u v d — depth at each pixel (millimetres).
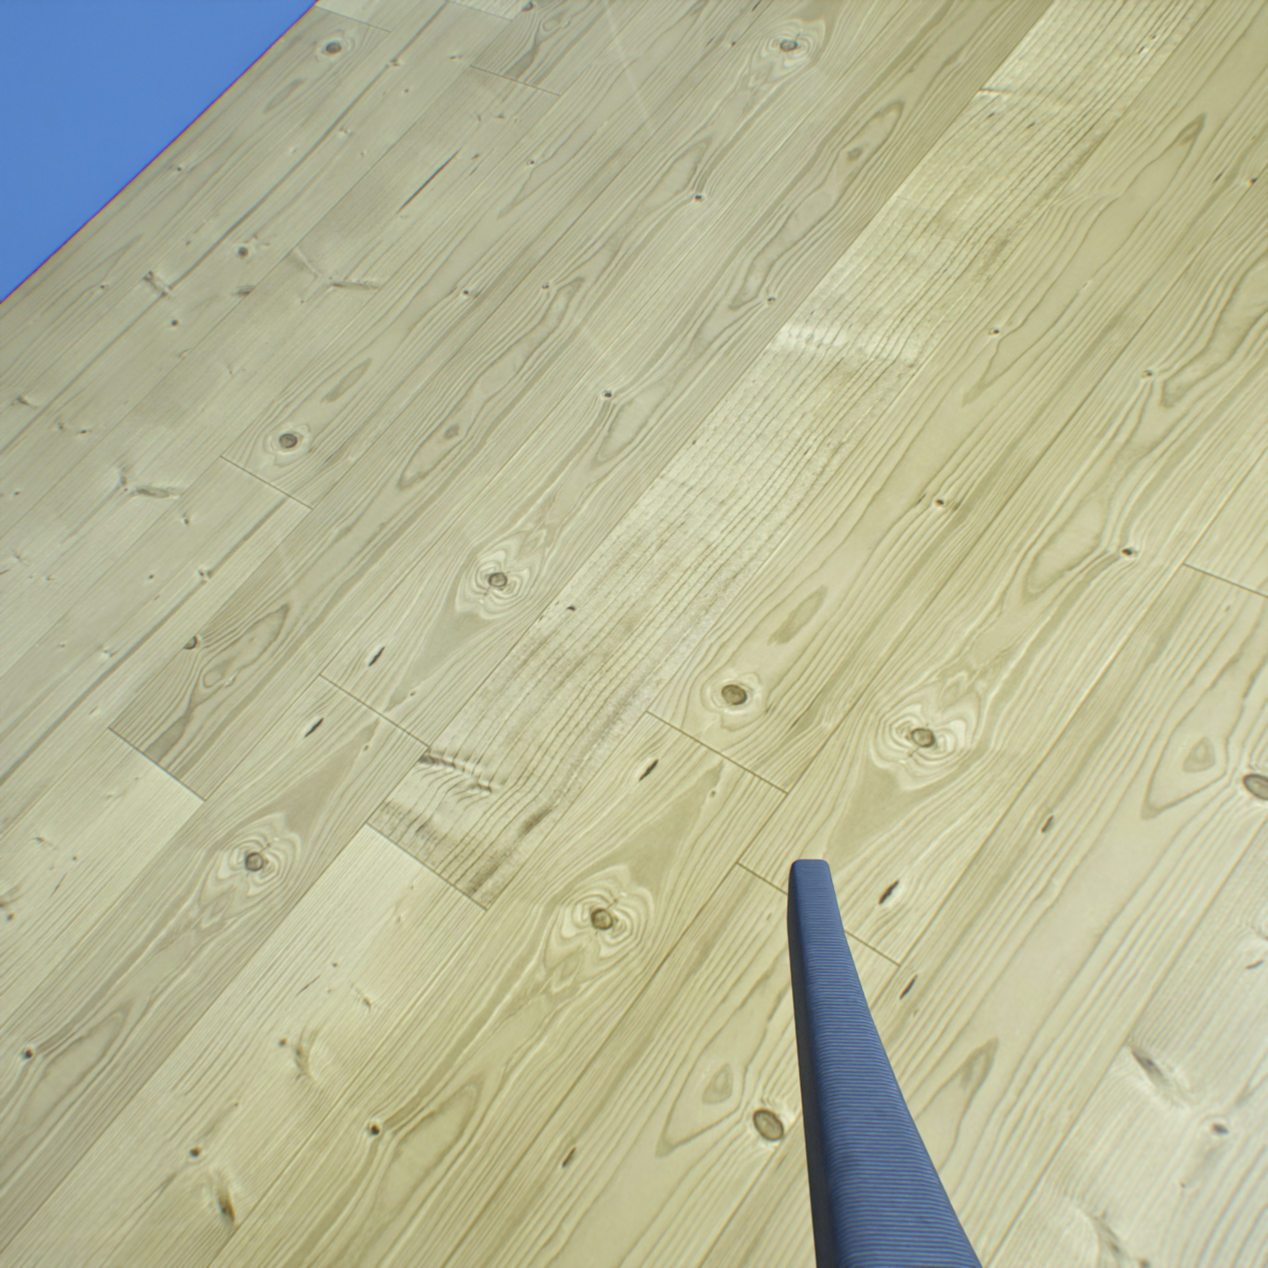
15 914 448
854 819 389
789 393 472
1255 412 421
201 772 457
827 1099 115
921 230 493
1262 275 445
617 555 457
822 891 136
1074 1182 331
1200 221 462
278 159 611
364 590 478
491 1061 382
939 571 422
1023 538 420
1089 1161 333
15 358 588
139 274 596
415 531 485
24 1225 395
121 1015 419
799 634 424
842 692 410
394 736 444
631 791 412
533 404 501
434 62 616
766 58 560
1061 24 524
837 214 507
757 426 468
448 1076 383
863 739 401
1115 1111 337
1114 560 409
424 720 444
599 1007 381
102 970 429
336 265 567
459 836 419
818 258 499
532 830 414
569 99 580
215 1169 388
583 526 467
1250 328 437
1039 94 510
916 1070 352
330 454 514
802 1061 127
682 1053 369
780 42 562
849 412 461
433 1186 370
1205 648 388
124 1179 394
